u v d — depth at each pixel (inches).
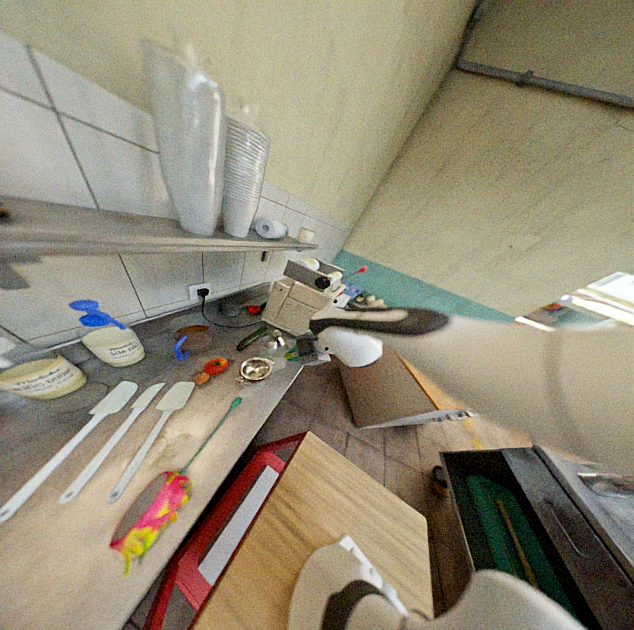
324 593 9.52
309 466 15.97
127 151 10.98
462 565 31.93
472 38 41.70
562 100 42.10
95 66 8.49
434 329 5.49
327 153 27.34
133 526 9.17
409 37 24.83
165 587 16.55
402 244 72.62
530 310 69.65
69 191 10.22
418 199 62.42
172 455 13.64
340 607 8.46
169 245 10.20
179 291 21.76
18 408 13.12
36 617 7.83
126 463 12.53
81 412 14.05
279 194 24.62
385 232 72.33
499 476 39.93
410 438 50.87
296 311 27.25
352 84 22.16
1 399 13.23
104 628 8.07
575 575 20.95
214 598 9.50
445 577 30.00
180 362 20.46
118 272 15.01
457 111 48.51
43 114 8.20
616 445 2.76
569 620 5.48
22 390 12.11
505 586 6.13
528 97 43.47
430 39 29.22
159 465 12.96
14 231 5.75
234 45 11.72
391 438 48.92
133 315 18.87
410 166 58.27
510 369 3.93
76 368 14.69
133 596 8.85
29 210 8.20
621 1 34.12
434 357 5.25
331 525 13.25
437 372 5.27
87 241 7.29
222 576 10.25
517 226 57.29
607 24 35.70
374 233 74.06
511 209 55.57
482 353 4.47
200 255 20.70
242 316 32.08
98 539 9.82
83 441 12.76
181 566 20.87
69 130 8.98
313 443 17.73
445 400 33.34
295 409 47.09
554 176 48.91
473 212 59.18
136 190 12.50
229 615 9.25
